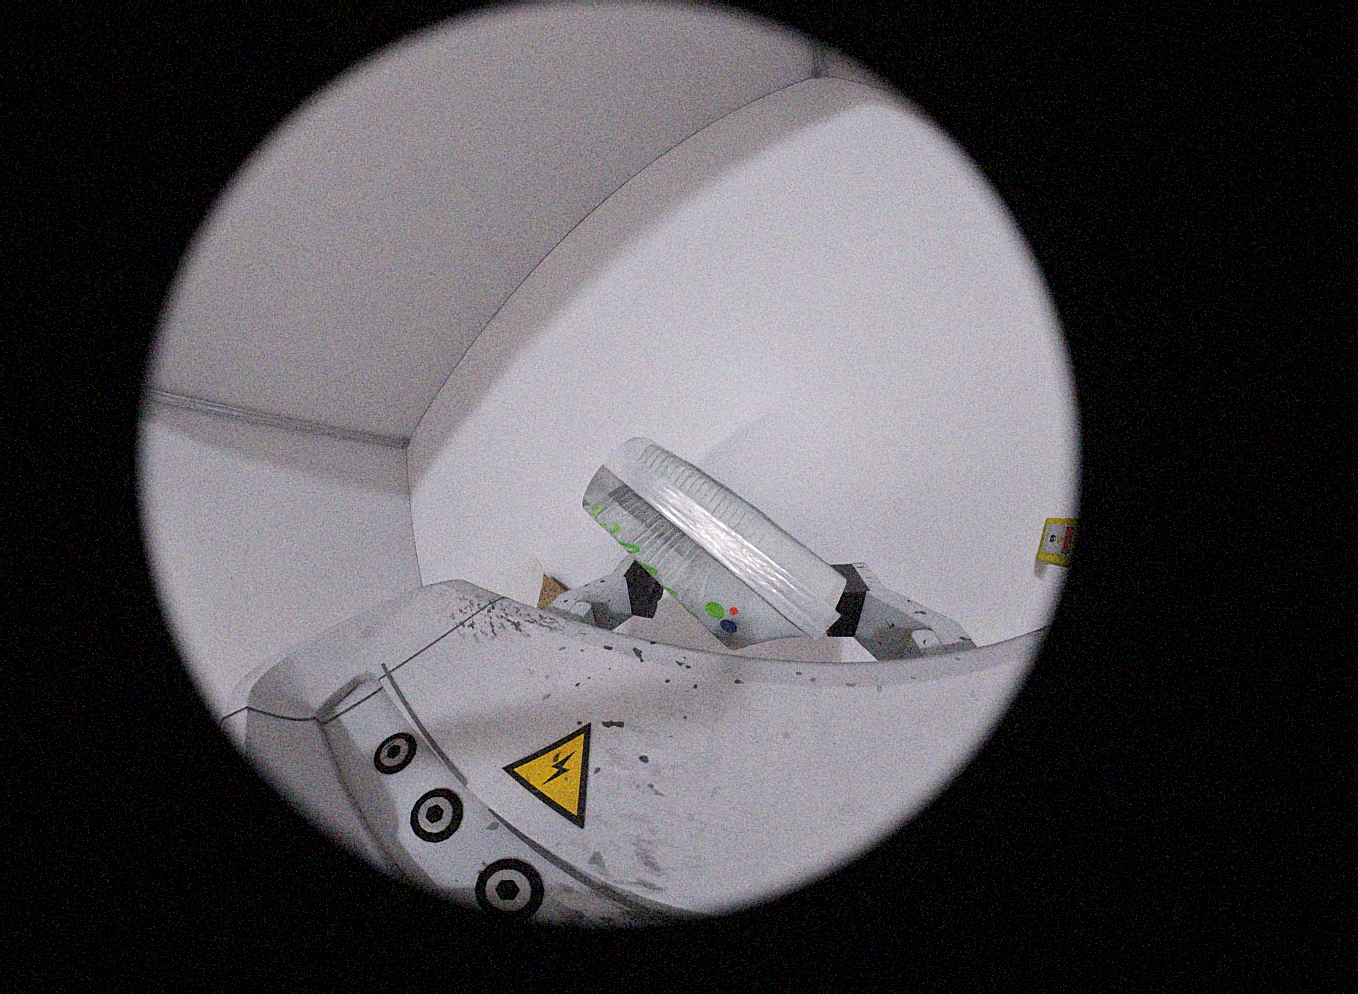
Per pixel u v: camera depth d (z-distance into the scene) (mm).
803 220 198
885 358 156
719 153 264
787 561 54
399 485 601
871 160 144
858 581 53
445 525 471
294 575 301
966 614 92
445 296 414
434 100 146
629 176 351
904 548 134
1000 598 75
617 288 322
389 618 54
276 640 217
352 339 375
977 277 97
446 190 266
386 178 206
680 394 253
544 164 291
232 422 281
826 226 185
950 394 123
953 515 115
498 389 433
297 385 363
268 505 309
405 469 640
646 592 80
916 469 137
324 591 335
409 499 606
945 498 121
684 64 174
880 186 145
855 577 55
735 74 187
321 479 432
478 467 429
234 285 159
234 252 127
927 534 126
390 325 400
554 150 276
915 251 134
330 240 227
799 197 200
